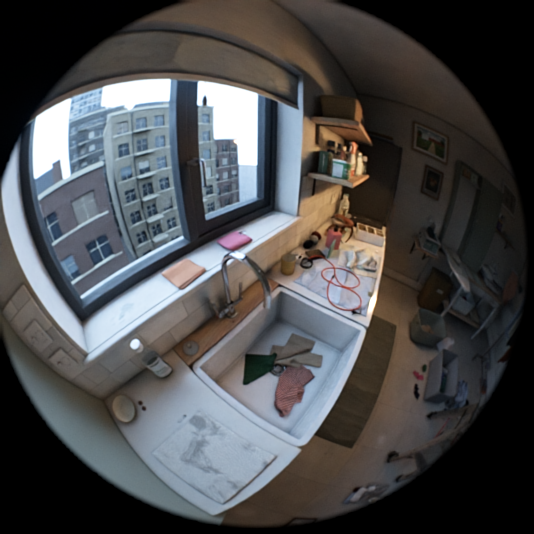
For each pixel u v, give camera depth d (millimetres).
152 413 351
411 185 1524
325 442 719
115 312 435
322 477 418
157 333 506
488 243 696
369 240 1283
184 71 234
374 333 1533
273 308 917
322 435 777
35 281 144
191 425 348
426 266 1776
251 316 766
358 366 1260
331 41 386
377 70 560
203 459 244
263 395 647
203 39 172
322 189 1238
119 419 265
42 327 141
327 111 695
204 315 687
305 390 658
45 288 190
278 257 1039
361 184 1605
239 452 285
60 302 259
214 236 807
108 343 338
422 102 645
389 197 1454
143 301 491
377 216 1649
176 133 449
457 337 1100
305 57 460
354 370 1234
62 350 191
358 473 344
